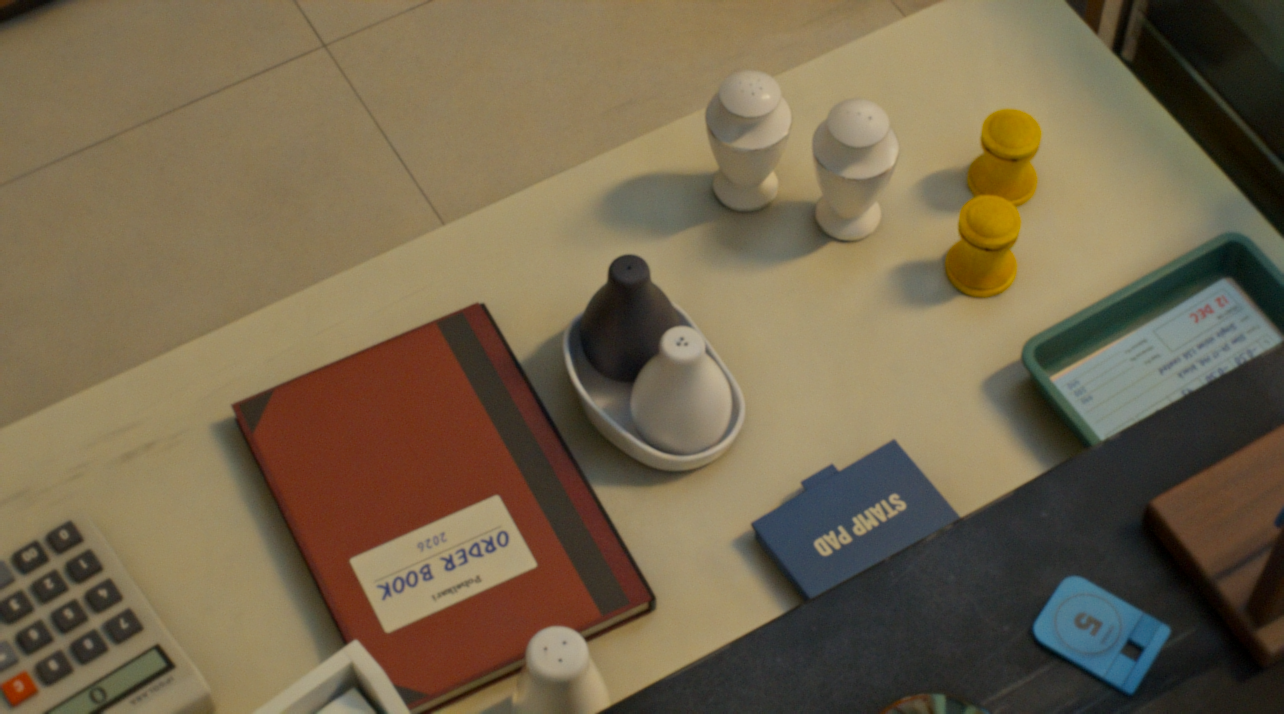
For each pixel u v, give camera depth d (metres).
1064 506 1.052
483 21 2.574
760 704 0.994
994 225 1.378
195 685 1.230
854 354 1.392
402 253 1.435
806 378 1.381
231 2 2.592
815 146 1.392
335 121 2.489
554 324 1.404
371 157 2.459
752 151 1.393
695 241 1.441
